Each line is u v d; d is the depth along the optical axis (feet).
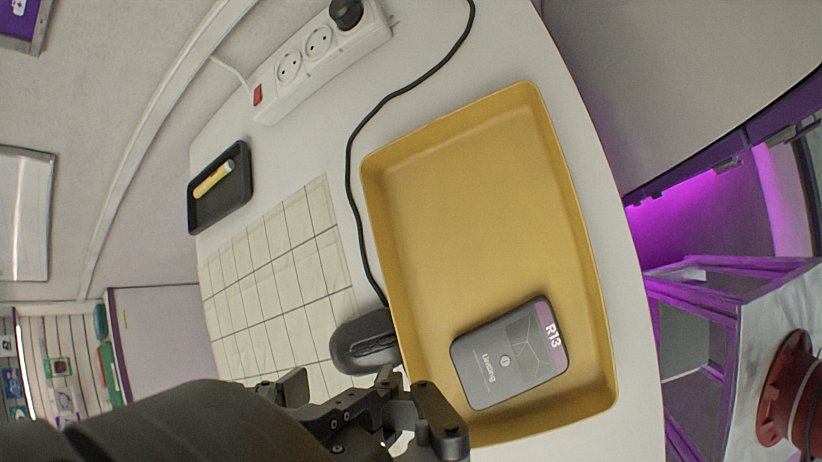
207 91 1.401
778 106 0.269
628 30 0.857
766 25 0.215
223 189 1.470
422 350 1.014
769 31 0.213
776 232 2.089
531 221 0.916
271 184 1.333
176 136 1.555
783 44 0.184
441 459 0.276
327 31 1.100
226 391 0.186
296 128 1.292
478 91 1.004
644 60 0.839
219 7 0.938
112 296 2.936
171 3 0.822
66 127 0.835
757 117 0.364
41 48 0.387
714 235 2.725
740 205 2.526
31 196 0.836
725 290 2.604
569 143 0.889
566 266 0.871
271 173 1.337
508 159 0.949
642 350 0.769
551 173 0.894
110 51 0.768
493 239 0.958
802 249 1.479
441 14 1.064
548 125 0.799
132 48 0.855
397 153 1.017
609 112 1.372
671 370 2.295
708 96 0.545
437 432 0.288
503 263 0.943
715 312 1.161
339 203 1.185
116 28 0.707
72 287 2.250
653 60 0.778
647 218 3.155
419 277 1.041
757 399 0.752
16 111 0.423
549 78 0.915
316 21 1.298
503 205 0.950
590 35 1.211
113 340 2.755
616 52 1.033
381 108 1.137
